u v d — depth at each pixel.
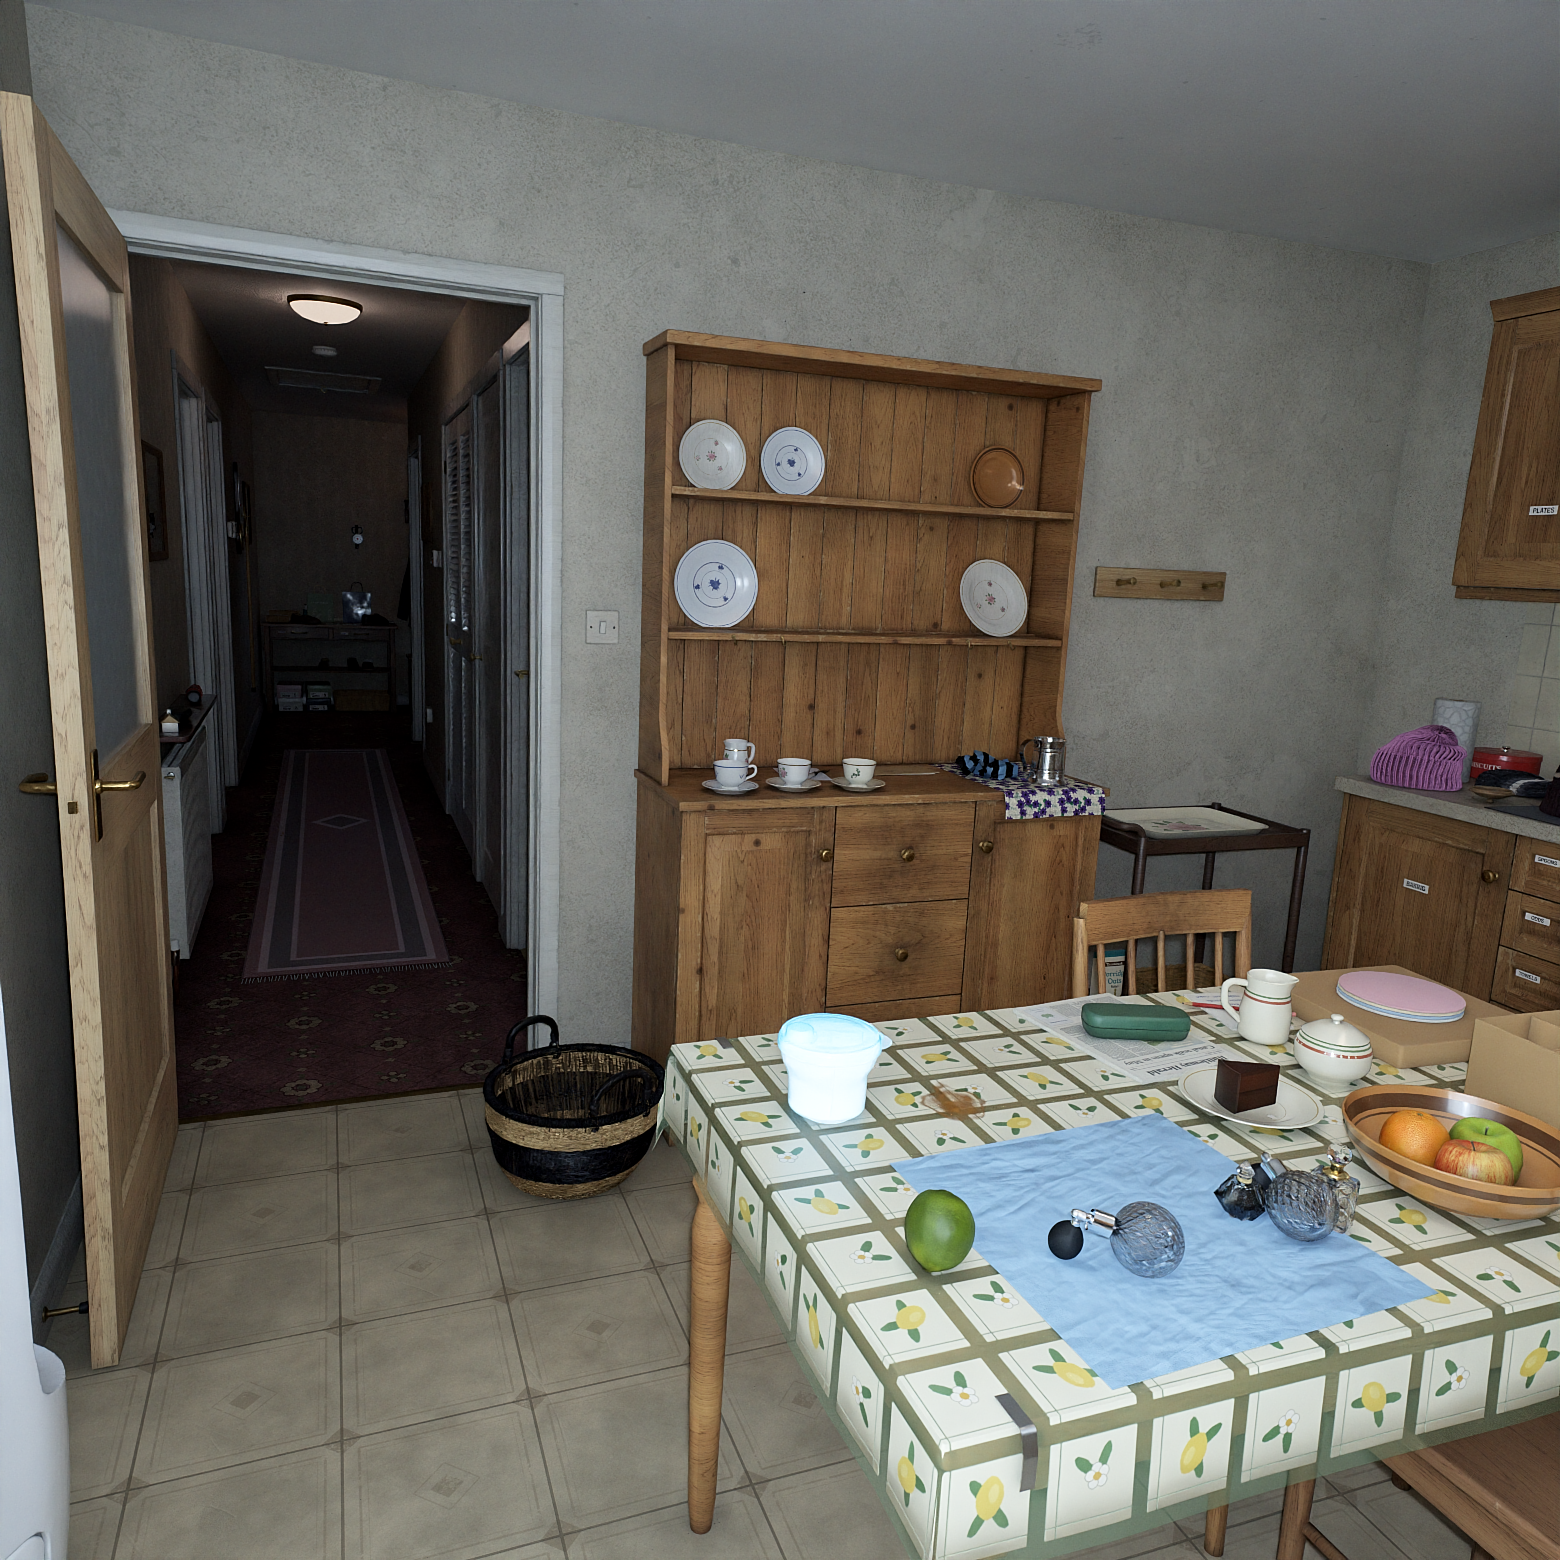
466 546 5.467
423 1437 1.950
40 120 1.760
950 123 2.738
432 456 6.737
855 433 3.150
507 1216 2.589
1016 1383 1.028
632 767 3.142
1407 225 3.385
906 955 3.000
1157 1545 1.808
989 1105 1.548
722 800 2.764
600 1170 2.616
